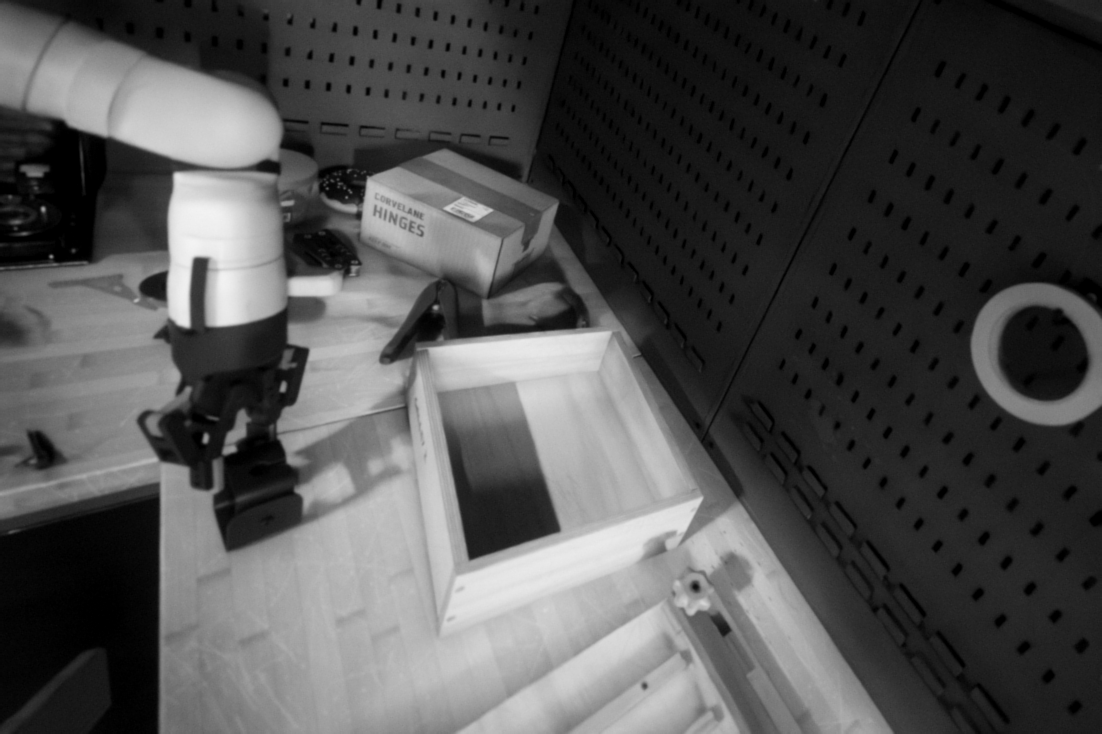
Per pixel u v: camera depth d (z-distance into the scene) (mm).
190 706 439
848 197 656
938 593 585
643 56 938
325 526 572
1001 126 534
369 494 612
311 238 848
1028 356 520
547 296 979
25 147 637
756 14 756
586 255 1075
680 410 879
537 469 692
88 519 566
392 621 531
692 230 854
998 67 536
